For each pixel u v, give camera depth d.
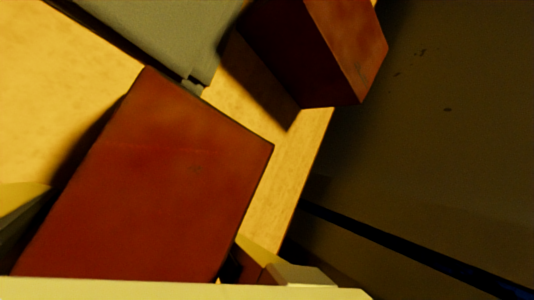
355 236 0.155
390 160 0.172
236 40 0.119
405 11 0.237
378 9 0.272
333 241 0.164
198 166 0.061
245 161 0.071
